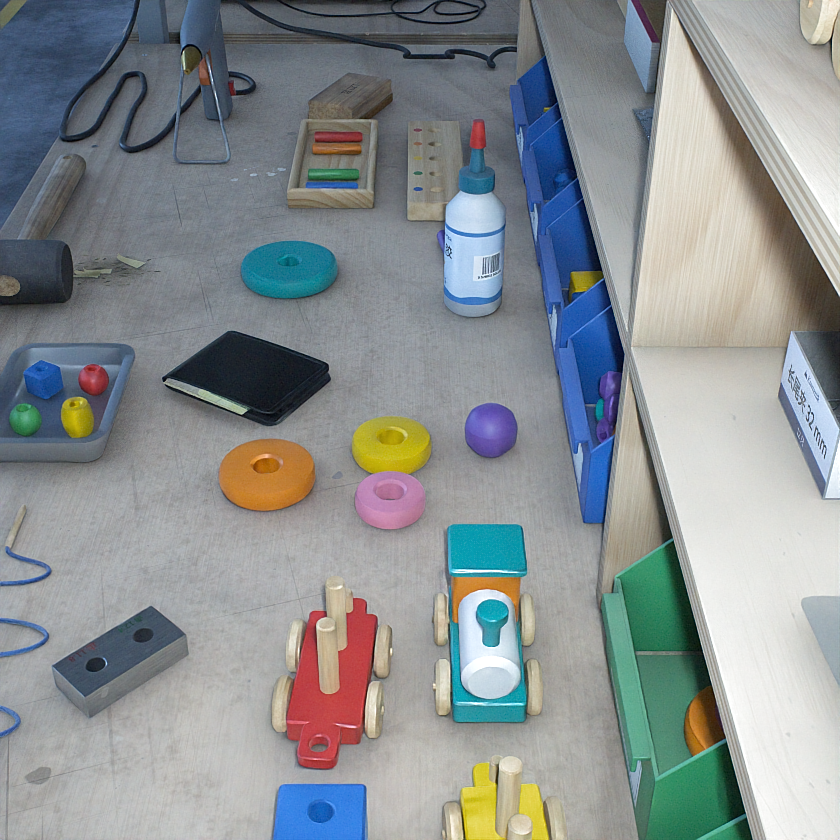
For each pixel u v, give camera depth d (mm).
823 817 425
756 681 476
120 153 1398
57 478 905
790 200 393
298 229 1242
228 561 831
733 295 661
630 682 656
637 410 704
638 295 661
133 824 658
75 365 1016
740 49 478
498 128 1465
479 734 710
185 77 1603
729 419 622
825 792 434
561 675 747
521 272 1169
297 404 979
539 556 836
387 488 878
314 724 682
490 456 925
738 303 664
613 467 736
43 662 754
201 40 1310
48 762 692
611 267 754
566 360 920
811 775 440
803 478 582
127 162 1377
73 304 1115
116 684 722
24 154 3351
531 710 707
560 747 702
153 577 817
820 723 459
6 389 964
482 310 1094
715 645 492
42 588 808
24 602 797
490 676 684
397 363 1036
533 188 1171
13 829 655
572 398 878
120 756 695
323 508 878
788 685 475
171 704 727
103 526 860
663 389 644
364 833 609
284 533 855
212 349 1026
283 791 627
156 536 852
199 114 1497
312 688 703
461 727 714
